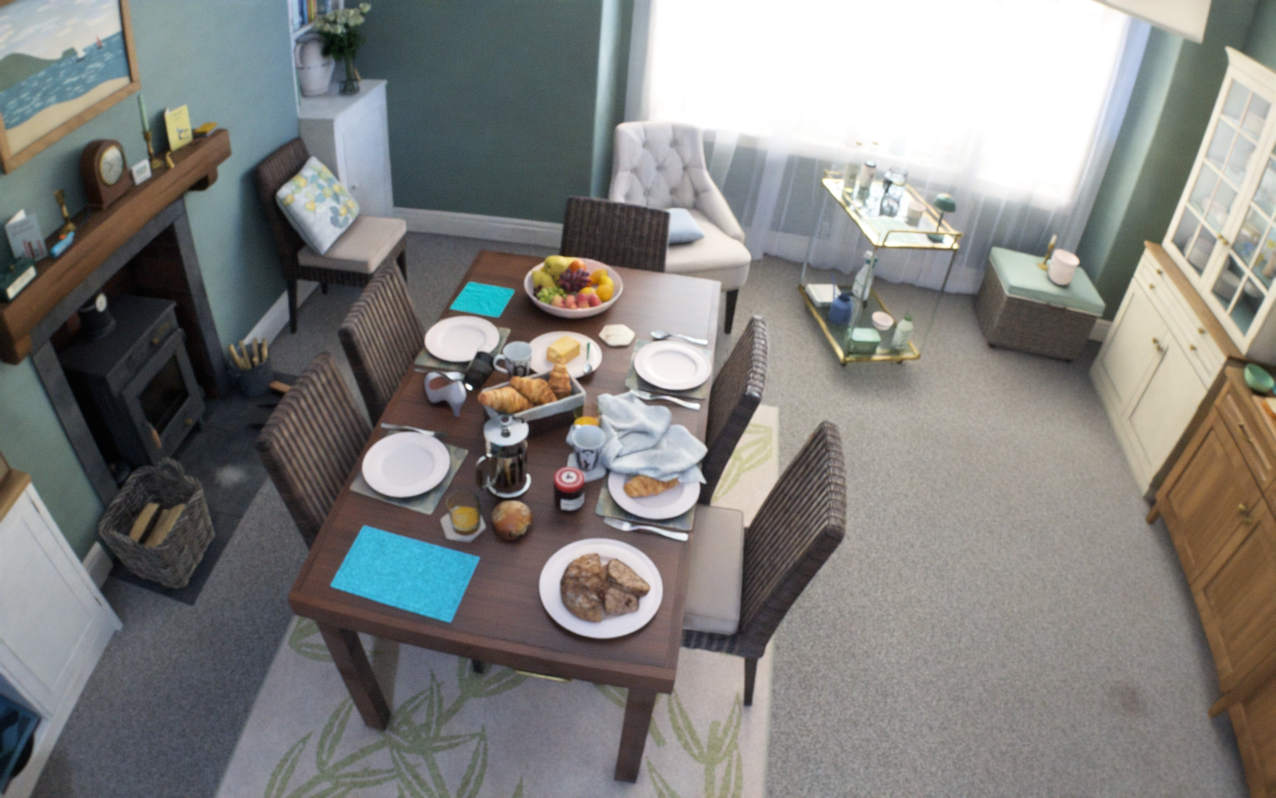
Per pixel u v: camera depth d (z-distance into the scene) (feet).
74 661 6.312
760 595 6.473
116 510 7.879
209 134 8.073
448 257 13.741
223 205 9.447
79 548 7.204
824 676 7.869
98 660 6.824
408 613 5.287
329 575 5.447
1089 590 8.898
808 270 14.445
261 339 11.133
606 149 13.604
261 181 9.859
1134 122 11.359
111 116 6.681
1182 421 9.457
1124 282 12.859
